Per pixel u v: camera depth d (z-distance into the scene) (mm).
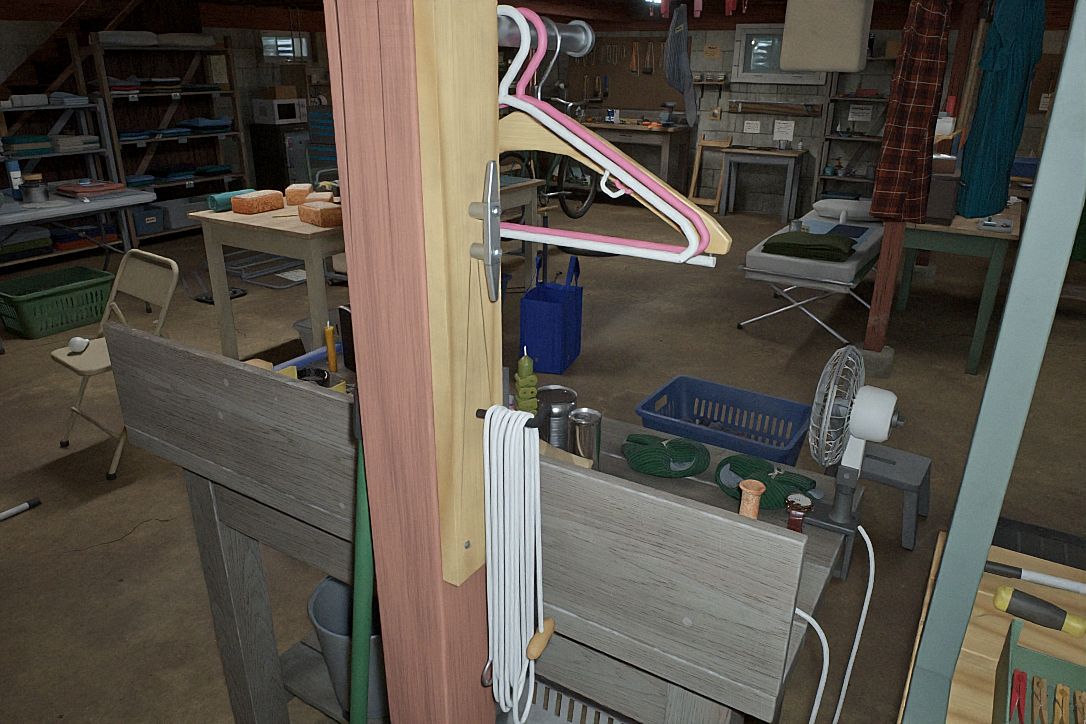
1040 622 904
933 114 2091
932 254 6443
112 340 1306
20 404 3458
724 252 721
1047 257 622
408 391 661
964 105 4666
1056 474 2942
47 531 2521
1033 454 3096
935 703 753
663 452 1219
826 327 4294
